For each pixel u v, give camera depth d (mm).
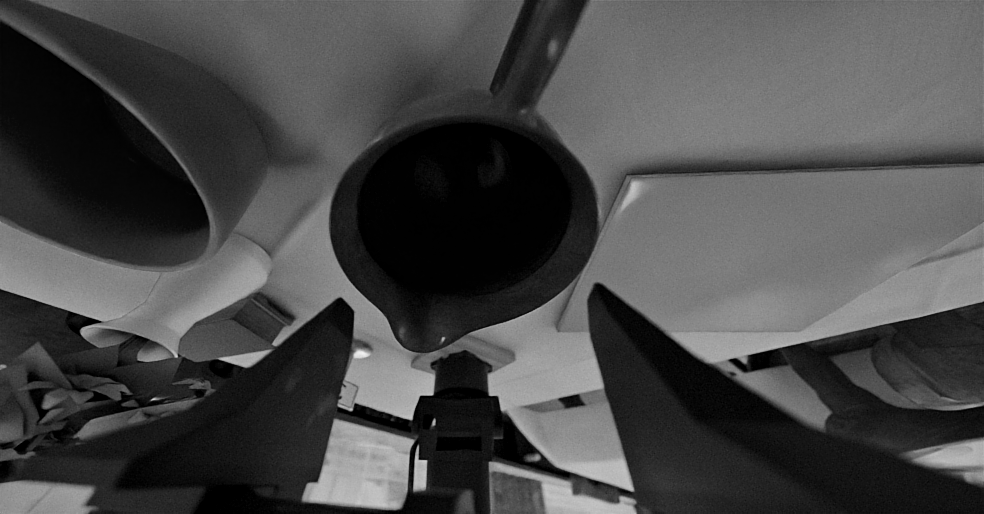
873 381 615
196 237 163
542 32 72
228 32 133
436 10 125
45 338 363
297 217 211
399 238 183
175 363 145
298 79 146
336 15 127
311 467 98
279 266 252
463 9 125
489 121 79
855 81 139
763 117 152
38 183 137
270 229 221
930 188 171
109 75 88
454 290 171
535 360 374
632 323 73
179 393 443
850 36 127
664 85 143
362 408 1212
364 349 355
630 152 168
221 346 286
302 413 90
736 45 131
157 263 151
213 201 119
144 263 151
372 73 143
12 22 77
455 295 164
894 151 163
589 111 153
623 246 213
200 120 116
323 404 99
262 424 77
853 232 197
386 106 155
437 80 145
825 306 259
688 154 168
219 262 202
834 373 608
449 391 310
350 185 97
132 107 92
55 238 139
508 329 319
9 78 119
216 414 69
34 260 257
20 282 282
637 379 70
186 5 126
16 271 269
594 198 91
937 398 308
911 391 324
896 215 186
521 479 1753
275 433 81
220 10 127
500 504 1503
